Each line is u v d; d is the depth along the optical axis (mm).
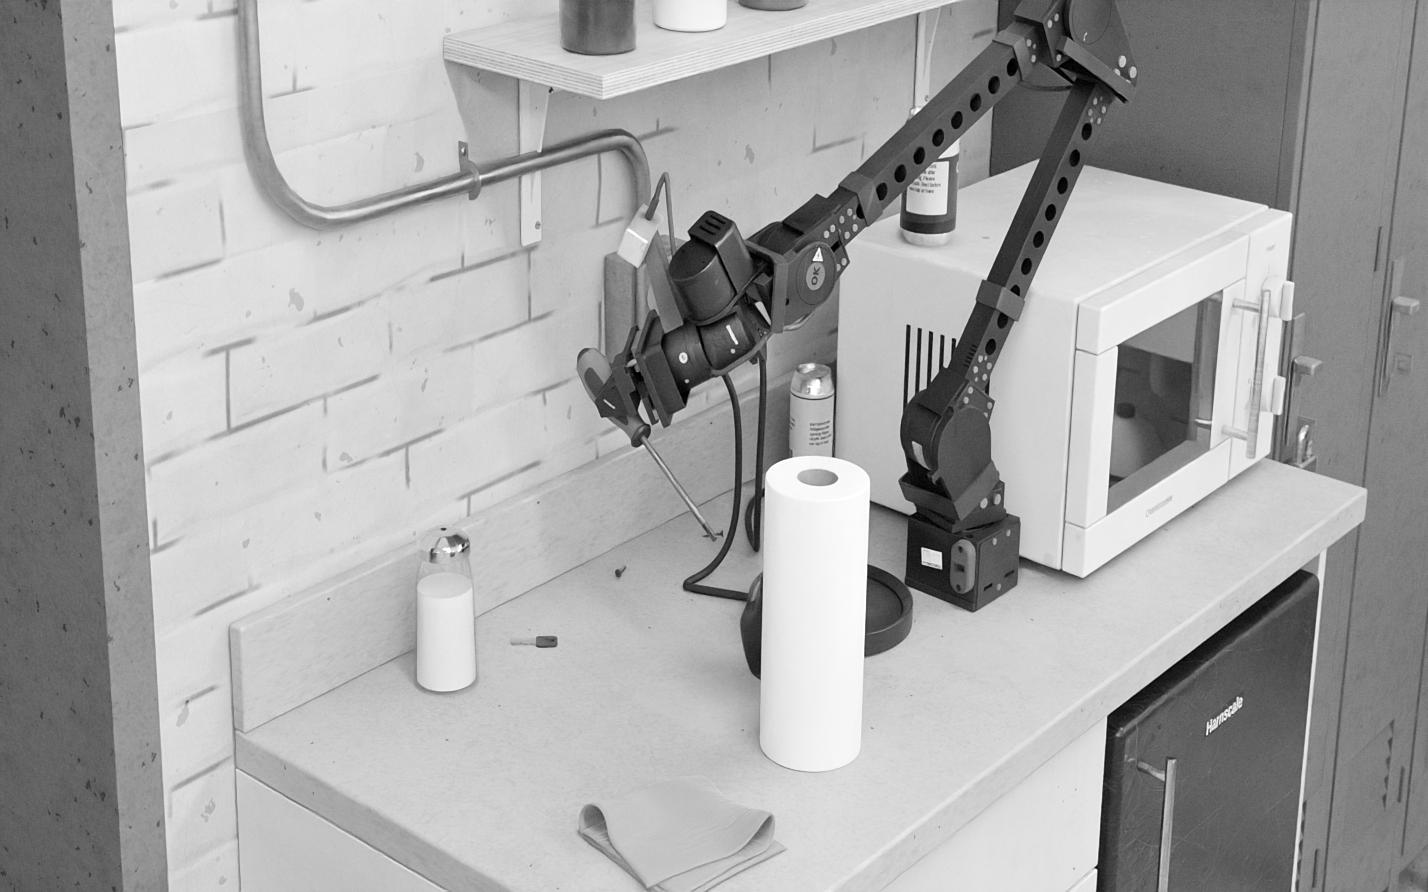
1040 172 2341
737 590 2387
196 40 1921
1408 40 2898
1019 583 2418
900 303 2484
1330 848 3245
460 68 2175
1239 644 2529
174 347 1964
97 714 2006
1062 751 2227
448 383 2245
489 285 2265
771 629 2028
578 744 2083
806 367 2588
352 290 2117
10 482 2023
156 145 1909
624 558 2455
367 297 2134
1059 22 2254
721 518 2558
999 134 2973
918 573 2393
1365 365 3004
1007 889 2188
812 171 2676
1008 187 2714
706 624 2313
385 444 2191
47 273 1909
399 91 2117
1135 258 2461
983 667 2239
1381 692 3290
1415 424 3188
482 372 2282
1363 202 2884
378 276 2141
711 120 2502
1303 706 2715
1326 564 3027
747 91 2544
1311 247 2783
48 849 2114
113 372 1918
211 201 1966
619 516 2471
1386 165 2924
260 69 1953
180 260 1951
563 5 2087
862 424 2557
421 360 2208
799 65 2614
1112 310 2329
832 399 2567
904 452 2377
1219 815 2574
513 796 1997
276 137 2010
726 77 2509
